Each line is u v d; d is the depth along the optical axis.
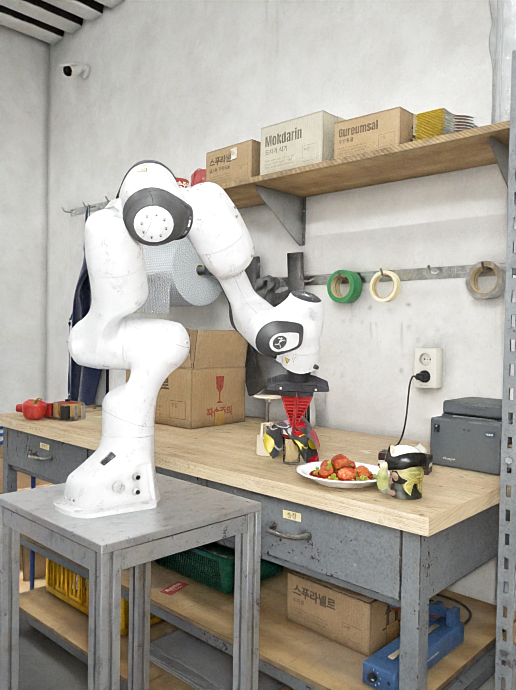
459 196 1.828
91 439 1.854
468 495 1.260
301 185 2.050
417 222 1.922
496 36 1.752
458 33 1.829
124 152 2.992
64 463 2.020
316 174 1.905
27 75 3.401
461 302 1.825
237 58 2.462
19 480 3.103
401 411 1.963
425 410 1.906
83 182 3.246
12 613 1.324
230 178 2.140
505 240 1.736
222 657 1.889
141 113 2.898
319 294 2.185
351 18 2.089
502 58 1.576
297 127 1.935
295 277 2.196
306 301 1.331
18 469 2.281
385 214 2.001
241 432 2.008
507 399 1.262
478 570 1.792
